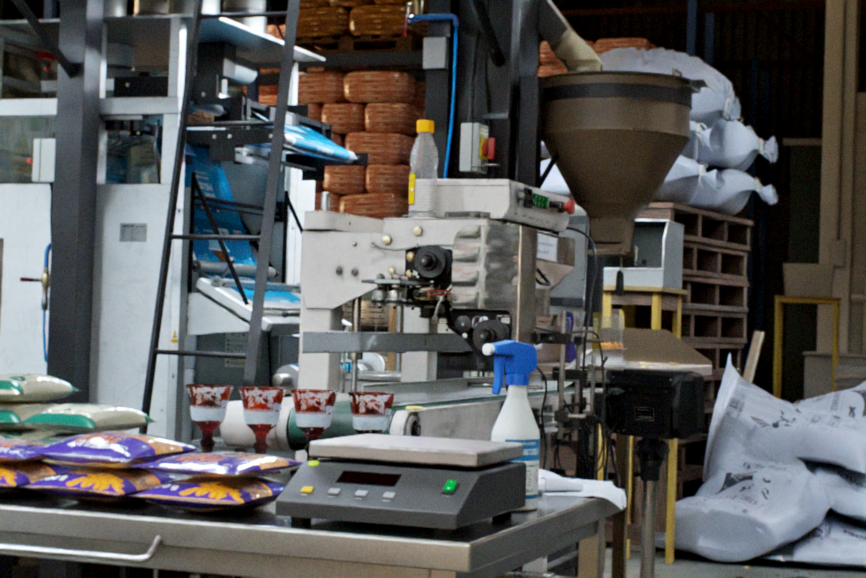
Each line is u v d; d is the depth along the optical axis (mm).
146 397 4258
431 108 5241
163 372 5753
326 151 6159
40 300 5935
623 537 5793
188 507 2450
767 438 7378
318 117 14239
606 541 7330
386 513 2316
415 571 2311
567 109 5184
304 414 3154
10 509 2500
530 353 2683
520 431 2647
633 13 22095
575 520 2754
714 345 7870
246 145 6661
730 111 7701
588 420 4372
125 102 5845
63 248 5717
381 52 13962
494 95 5170
